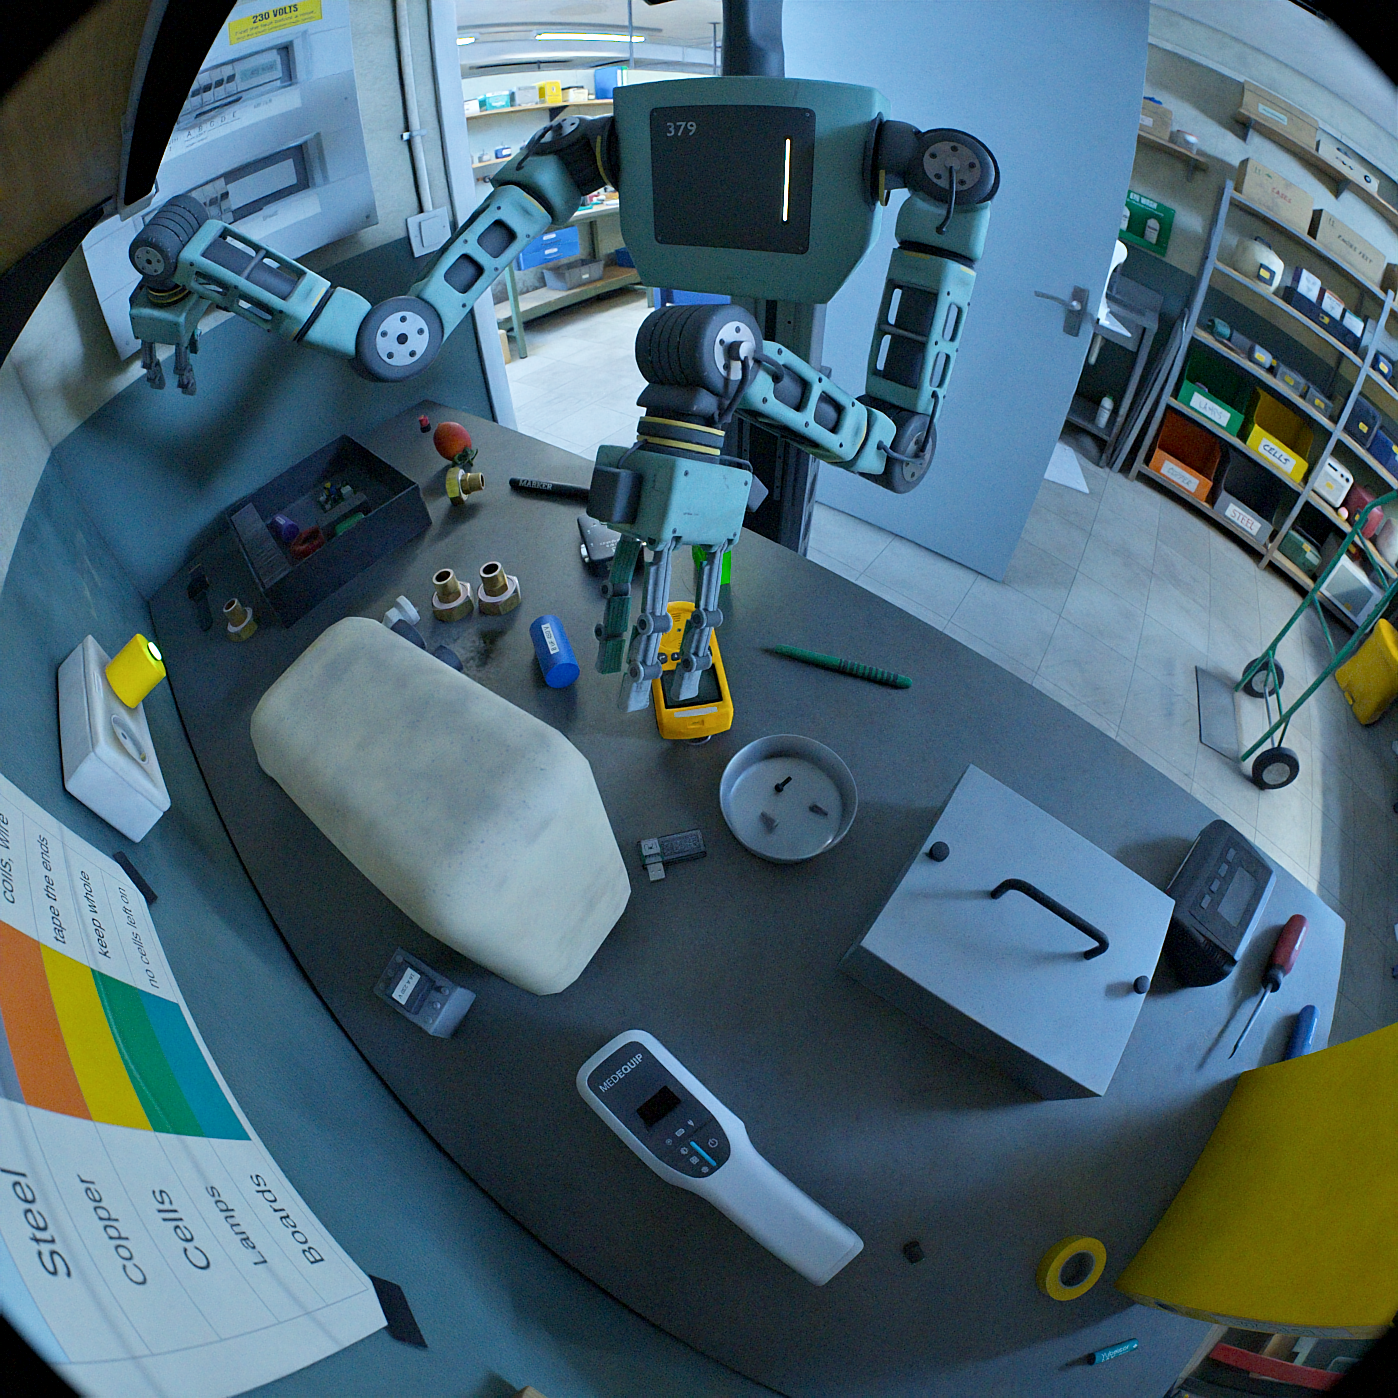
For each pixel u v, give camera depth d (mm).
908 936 356
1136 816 475
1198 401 1868
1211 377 1945
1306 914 381
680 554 684
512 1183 316
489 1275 209
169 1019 177
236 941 325
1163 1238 220
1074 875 371
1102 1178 285
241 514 713
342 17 275
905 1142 332
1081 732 534
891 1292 258
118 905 198
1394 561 1343
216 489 738
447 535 723
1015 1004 322
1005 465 1572
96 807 224
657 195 480
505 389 1143
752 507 464
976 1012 322
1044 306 1141
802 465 923
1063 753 520
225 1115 160
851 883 456
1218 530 2241
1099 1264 226
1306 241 911
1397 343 831
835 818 489
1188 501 2375
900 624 618
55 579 319
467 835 240
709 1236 297
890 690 567
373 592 665
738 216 473
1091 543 2064
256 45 221
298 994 358
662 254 542
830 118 361
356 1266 139
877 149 379
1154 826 467
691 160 431
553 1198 311
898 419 550
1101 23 394
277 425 778
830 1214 273
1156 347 2102
